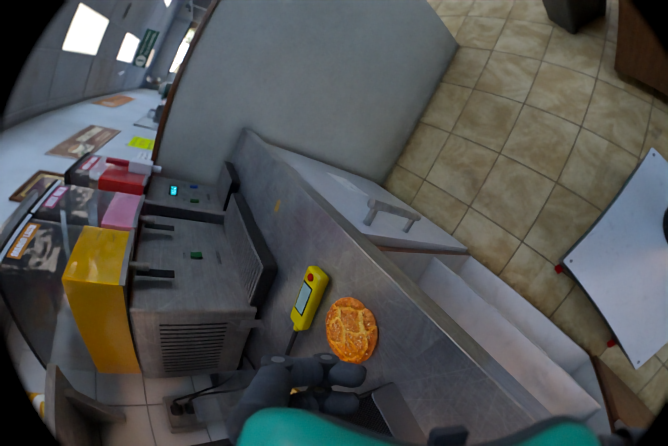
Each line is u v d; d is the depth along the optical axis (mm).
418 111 1272
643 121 424
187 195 692
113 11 1359
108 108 2076
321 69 852
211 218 702
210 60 609
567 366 537
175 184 708
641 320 297
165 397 399
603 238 433
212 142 786
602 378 341
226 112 754
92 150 1121
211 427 418
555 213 756
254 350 520
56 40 640
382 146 1279
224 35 580
